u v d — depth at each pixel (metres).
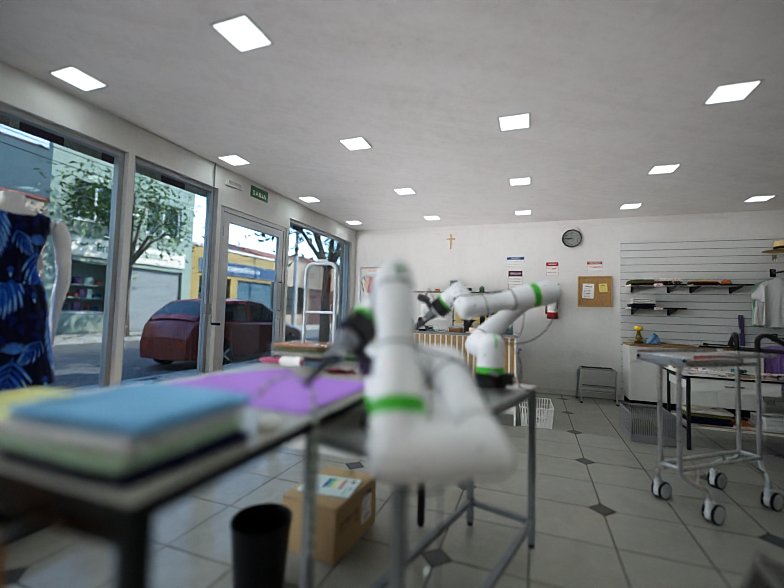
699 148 3.159
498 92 2.442
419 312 6.309
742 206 4.718
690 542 1.938
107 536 0.570
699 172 3.672
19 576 1.570
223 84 2.438
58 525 0.608
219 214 3.838
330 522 1.703
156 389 0.824
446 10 1.793
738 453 2.524
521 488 2.491
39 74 2.385
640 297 5.241
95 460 0.566
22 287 1.988
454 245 6.179
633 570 1.711
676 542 1.934
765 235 4.838
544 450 3.207
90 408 0.660
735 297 4.887
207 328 3.762
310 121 2.886
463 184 4.197
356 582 1.587
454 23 1.872
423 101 2.570
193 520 2.013
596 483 2.596
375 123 2.889
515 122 2.811
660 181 3.940
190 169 3.510
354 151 3.407
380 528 1.986
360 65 2.212
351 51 2.094
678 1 1.706
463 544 1.868
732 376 3.348
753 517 2.203
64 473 0.594
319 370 0.955
